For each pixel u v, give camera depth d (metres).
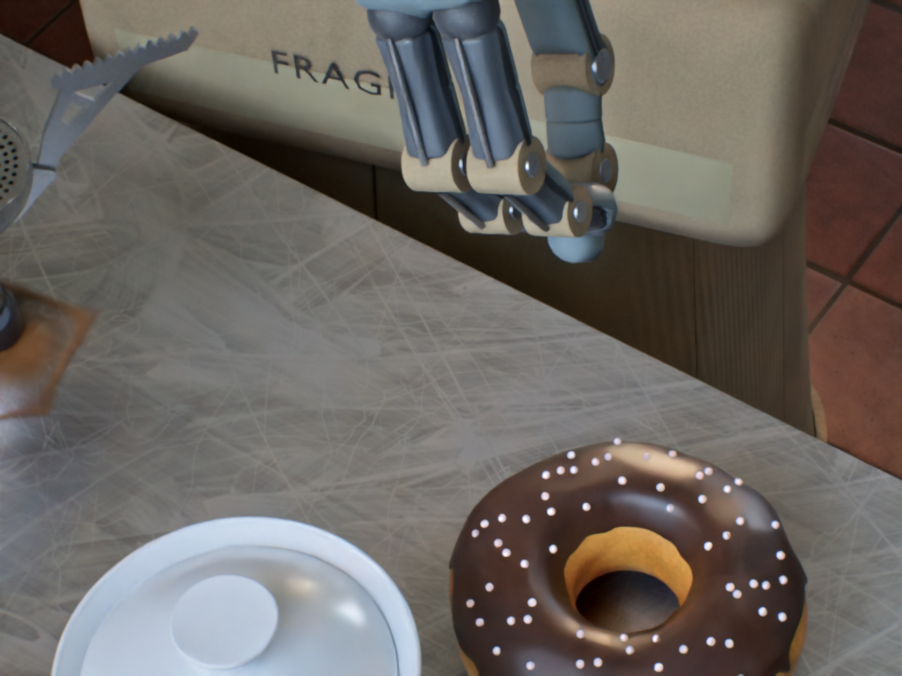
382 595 0.648
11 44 0.885
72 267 0.812
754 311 1.211
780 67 0.804
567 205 0.604
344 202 0.992
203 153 0.843
